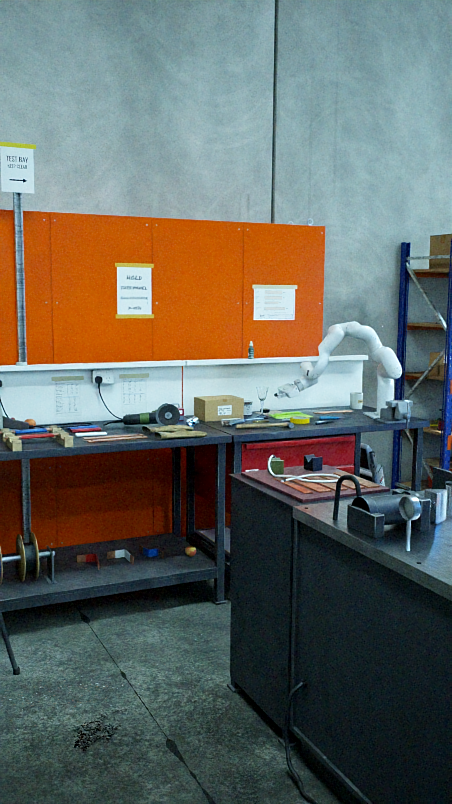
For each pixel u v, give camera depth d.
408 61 5.794
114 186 5.003
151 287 4.719
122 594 4.272
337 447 4.341
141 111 5.012
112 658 3.532
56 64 4.757
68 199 4.893
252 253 4.965
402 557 2.192
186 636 3.762
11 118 4.690
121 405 4.470
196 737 2.916
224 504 4.089
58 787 2.619
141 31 4.945
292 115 5.459
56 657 3.537
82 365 4.285
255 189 5.416
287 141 5.470
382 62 5.704
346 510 2.658
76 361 4.583
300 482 2.965
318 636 2.617
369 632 2.347
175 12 5.020
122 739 2.899
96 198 4.965
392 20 5.692
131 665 3.467
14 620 3.927
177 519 4.673
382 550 2.250
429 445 6.362
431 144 5.978
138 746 2.856
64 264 4.479
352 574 2.413
